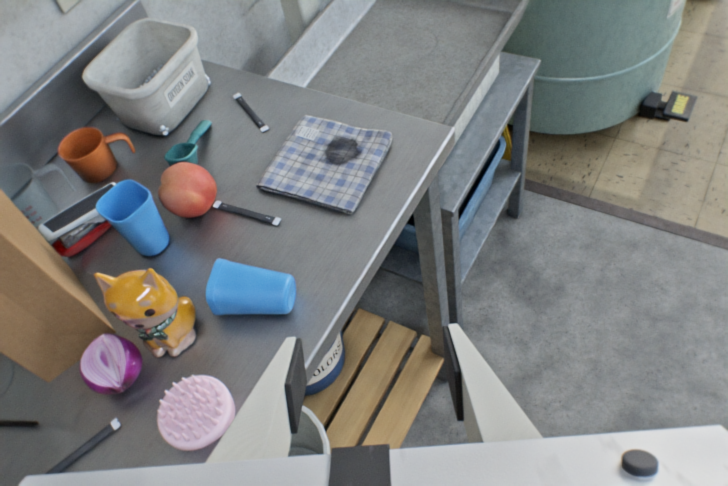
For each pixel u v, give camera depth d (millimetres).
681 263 1772
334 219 893
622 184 1960
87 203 915
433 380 1541
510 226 1933
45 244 850
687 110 1894
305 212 909
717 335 1637
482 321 1762
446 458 118
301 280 841
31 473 741
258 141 1009
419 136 961
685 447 114
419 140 957
